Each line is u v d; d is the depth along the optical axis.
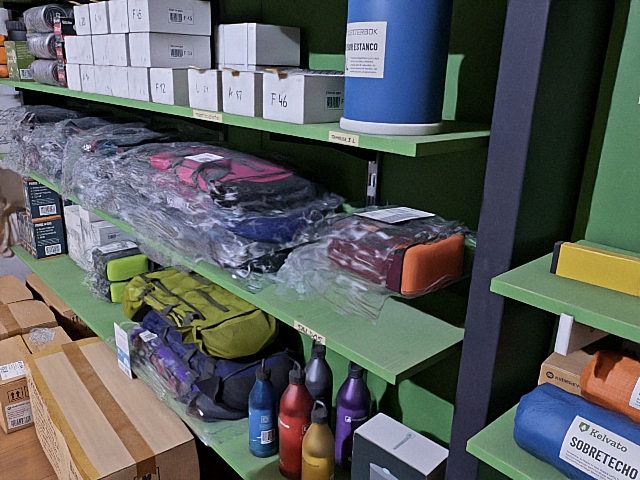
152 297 1.536
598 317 0.590
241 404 1.303
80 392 1.513
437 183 1.063
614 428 0.649
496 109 0.740
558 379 0.796
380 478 1.021
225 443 1.280
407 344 0.860
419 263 0.799
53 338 1.953
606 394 0.690
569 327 0.611
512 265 0.776
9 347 1.879
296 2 1.265
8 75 2.284
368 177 1.179
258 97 0.921
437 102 0.748
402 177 1.126
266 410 1.193
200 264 1.173
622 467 0.619
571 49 0.728
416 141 0.681
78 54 1.478
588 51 0.763
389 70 0.712
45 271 2.275
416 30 0.696
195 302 1.483
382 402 1.305
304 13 1.252
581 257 0.672
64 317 2.176
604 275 0.659
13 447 1.665
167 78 1.123
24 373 1.725
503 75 0.723
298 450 1.144
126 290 1.680
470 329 0.842
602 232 0.846
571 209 0.867
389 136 0.723
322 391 1.224
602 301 0.621
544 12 0.668
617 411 0.688
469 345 0.849
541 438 0.689
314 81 0.831
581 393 0.722
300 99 0.830
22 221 2.460
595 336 0.677
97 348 1.738
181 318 1.403
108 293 1.993
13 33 2.151
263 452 1.227
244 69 1.208
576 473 0.667
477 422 0.866
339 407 1.169
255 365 1.381
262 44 1.172
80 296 2.047
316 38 1.238
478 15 0.932
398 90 0.718
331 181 1.292
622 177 0.809
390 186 1.155
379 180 1.170
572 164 0.825
